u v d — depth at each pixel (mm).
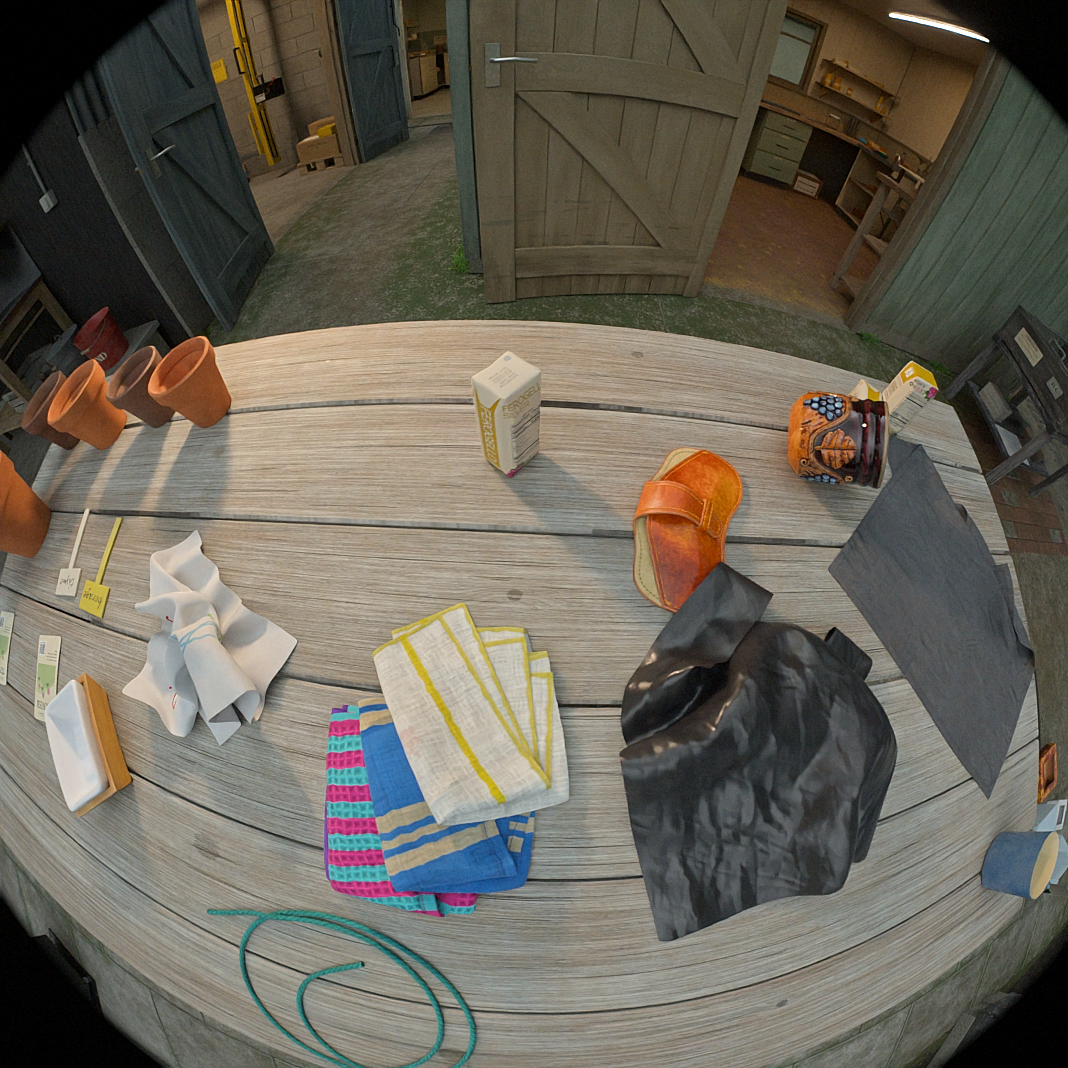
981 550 345
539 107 850
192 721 239
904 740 269
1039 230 697
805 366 450
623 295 1682
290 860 216
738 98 800
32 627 246
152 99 464
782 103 2222
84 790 174
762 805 232
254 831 222
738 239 2084
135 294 1141
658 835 236
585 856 238
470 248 1571
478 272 1709
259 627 288
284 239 1963
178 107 624
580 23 583
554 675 292
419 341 425
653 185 1175
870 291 1539
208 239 1225
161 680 256
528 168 1072
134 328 1293
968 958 478
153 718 243
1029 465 1281
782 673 256
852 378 453
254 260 1695
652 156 1059
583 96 834
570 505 349
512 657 290
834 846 198
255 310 1622
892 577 335
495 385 267
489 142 944
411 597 310
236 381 400
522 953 202
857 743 222
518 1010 177
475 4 482
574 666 296
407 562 321
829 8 1008
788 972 187
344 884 190
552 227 1317
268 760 247
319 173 2590
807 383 436
